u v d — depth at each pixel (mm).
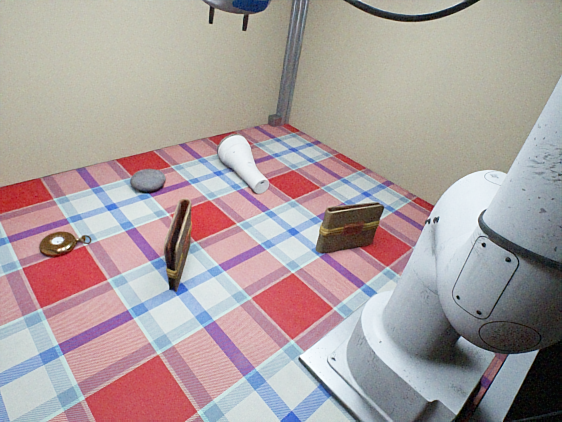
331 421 405
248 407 404
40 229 579
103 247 568
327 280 579
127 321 469
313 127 998
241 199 725
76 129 689
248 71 899
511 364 502
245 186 765
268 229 661
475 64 659
